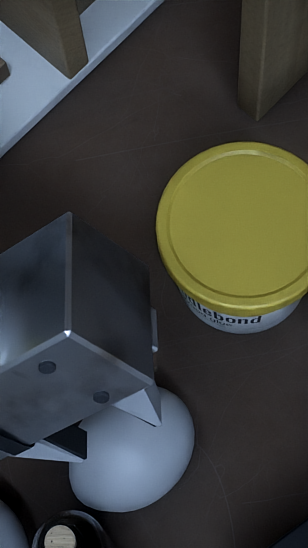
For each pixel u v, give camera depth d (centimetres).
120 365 37.1
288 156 60.7
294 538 54.2
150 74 72.0
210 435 63.5
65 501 62.8
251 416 63.8
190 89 71.4
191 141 70.1
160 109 71.0
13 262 39.5
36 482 63.2
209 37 72.6
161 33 73.0
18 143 70.8
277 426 63.5
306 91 70.8
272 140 69.8
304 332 65.3
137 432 57.5
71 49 68.0
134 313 39.0
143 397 42.4
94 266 38.3
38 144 70.7
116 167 69.8
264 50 62.2
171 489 62.6
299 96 70.7
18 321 37.5
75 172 69.9
